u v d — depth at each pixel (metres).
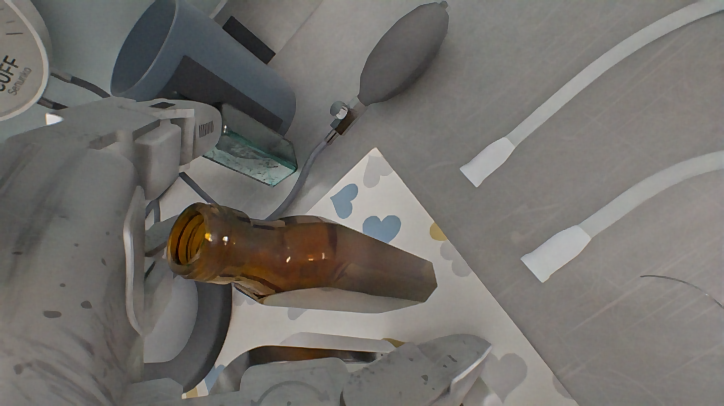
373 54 0.272
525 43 0.248
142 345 0.076
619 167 0.194
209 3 0.367
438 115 0.270
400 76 0.270
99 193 0.065
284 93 0.357
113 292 0.058
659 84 0.195
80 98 0.374
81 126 0.091
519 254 0.209
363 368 0.079
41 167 0.065
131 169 0.078
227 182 0.401
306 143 0.345
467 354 0.094
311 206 0.315
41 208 0.056
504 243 0.215
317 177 0.322
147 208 0.476
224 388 0.124
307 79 0.376
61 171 0.065
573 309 0.186
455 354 0.093
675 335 0.162
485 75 0.258
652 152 0.188
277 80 0.355
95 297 0.053
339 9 0.383
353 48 0.350
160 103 0.129
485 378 0.197
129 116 0.109
